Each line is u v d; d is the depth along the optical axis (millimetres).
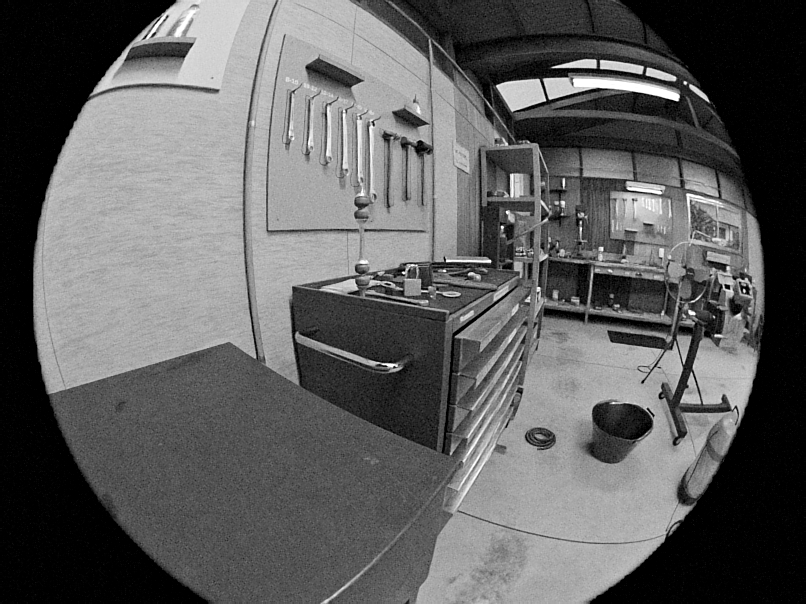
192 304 512
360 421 293
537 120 3273
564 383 1915
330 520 160
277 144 619
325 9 602
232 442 233
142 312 412
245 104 523
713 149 1750
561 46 1148
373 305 550
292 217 702
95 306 314
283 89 586
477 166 1839
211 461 198
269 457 222
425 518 192
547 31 1415
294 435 260
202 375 361
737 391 873
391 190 999
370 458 235
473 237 1869
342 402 669
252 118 531
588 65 1809
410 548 179
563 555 576
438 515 223
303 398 334
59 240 212
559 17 1184
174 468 171
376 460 232
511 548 691
